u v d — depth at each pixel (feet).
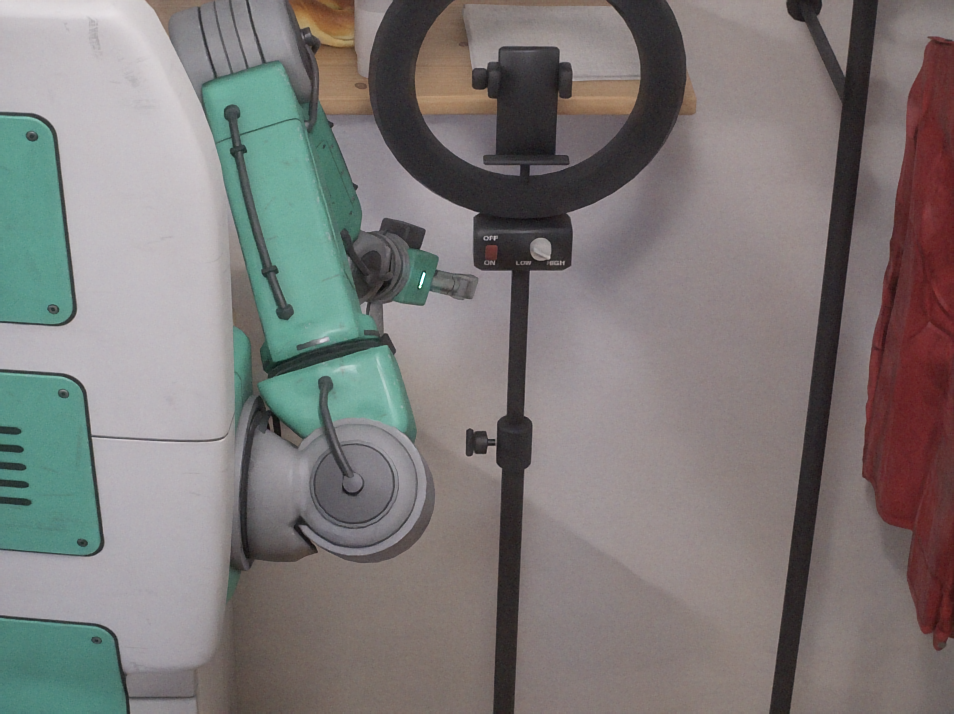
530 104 7.308
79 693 5.391
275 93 5.621
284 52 5.647
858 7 7.649
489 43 8.215
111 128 4.367
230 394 4.869
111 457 4.895
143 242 4.538
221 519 5.012
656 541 10.127
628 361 9.614
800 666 10.554
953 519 8.064
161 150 4.397
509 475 8.069
